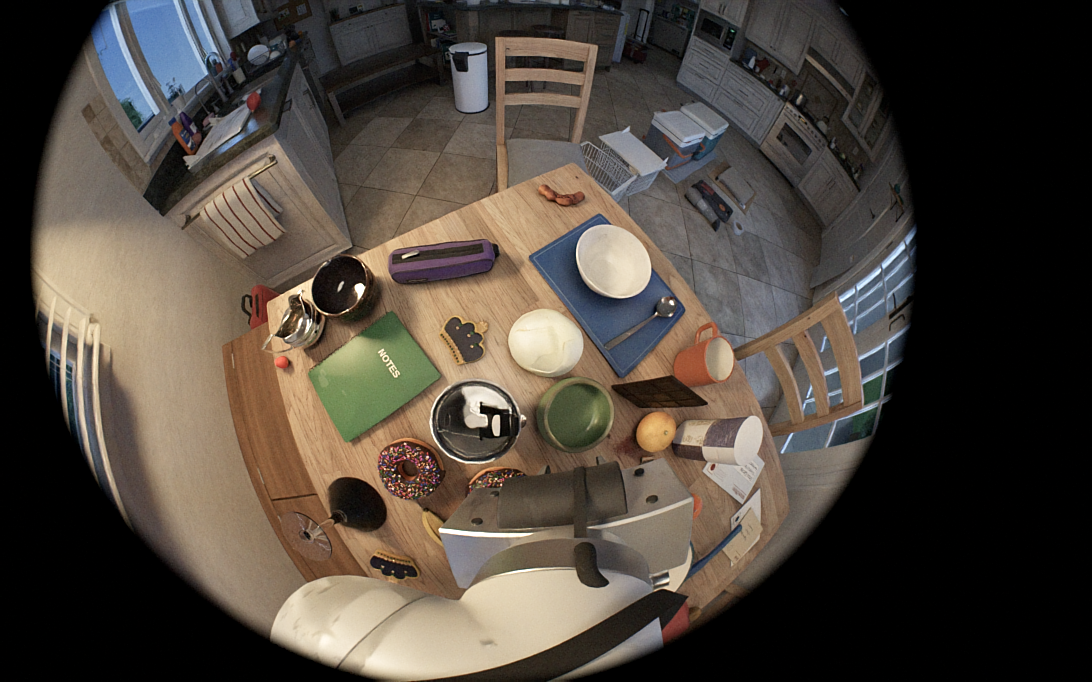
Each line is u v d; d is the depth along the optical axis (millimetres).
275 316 460
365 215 1585
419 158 1843
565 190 595
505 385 387
